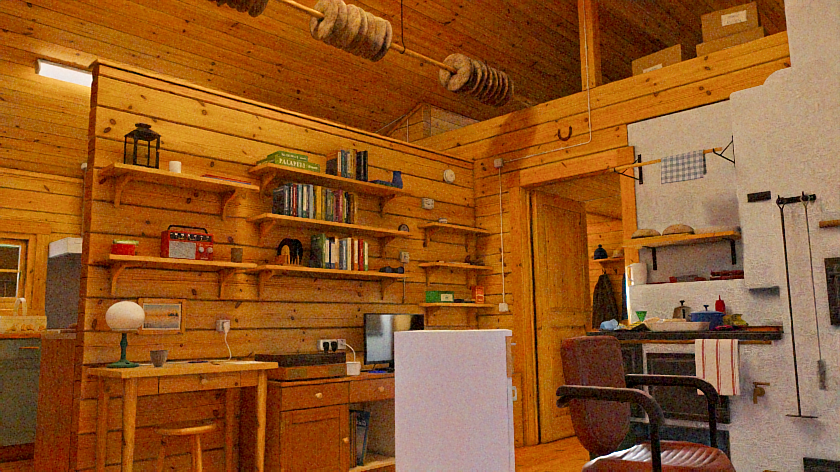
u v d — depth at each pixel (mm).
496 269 5214
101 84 3327
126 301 3145
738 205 3768
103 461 3053
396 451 2412
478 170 5440
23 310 4902
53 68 4326
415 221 4899
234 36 4624
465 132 5581
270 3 4442
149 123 3489
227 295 3713
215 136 3765
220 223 3729
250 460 3557
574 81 6449
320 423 3567
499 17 5263
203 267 3536
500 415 2388
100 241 3243
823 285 3040
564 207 5500
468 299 5056
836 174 3039
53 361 3429
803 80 3177
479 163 5439
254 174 3927
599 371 2147
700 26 6223
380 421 4181
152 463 3312
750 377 3226
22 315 4891
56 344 3419
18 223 5168
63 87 4578
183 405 3460
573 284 5488
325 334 4183
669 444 2192
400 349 2461
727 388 3211
